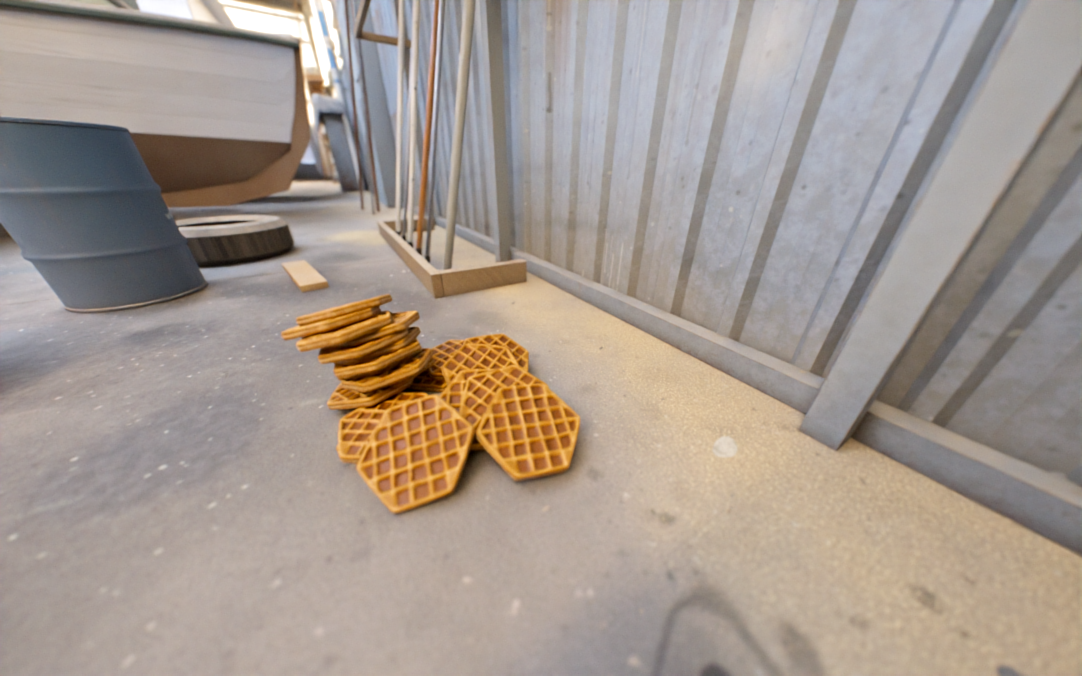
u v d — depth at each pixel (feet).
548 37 3.822
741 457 1.906
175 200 9.213
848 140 1.928
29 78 6.043
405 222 7.159
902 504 1.645
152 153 7.944
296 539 1.465
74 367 2.693
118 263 3.622
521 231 5.699
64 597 1.261
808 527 1.535
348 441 1.865
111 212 3.493
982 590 1.309
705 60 2.496
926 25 1.596
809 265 2.242
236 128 8.744
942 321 1.788
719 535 1.497
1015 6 1.392
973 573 1.364
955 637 1.176
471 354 2.444
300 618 1.209
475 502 1.635
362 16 5.918
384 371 2.122
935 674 1.089
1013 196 1.508
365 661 1.105
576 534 1.496
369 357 2.070
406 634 1.170
